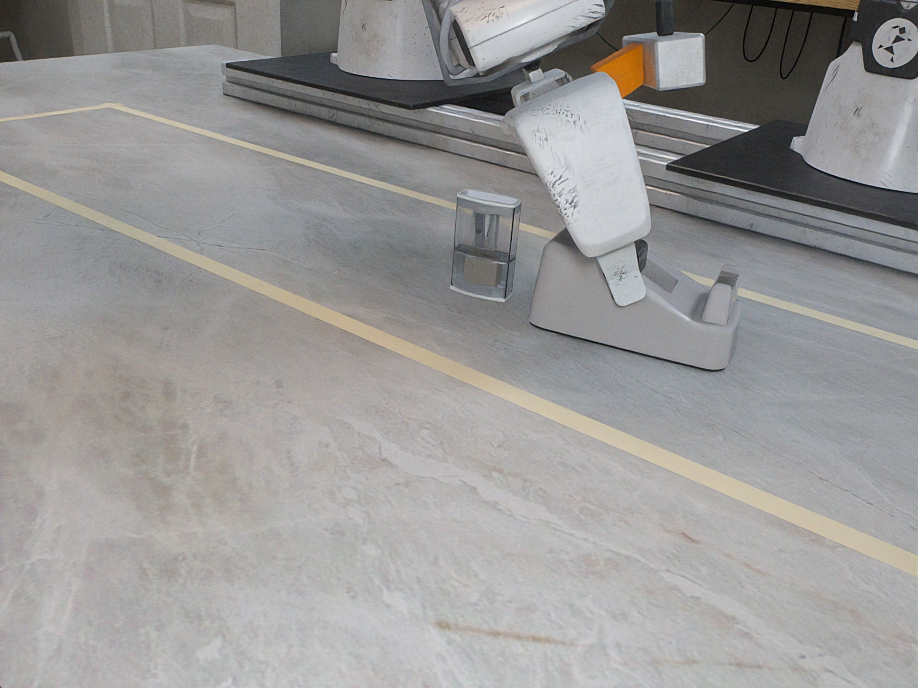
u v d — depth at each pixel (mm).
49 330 459
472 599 298
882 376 476
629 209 385
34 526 317
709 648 285
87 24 2322
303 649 273
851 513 359
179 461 360
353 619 286
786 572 322
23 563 299
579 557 322
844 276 618
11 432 370
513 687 265
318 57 1074
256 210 661
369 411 406
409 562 313
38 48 2796
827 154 706
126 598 287
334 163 799
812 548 336
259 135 877
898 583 320
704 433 409
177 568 302
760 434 411
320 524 329
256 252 582
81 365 427
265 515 332
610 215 386
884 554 335
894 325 543
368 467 365
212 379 423
